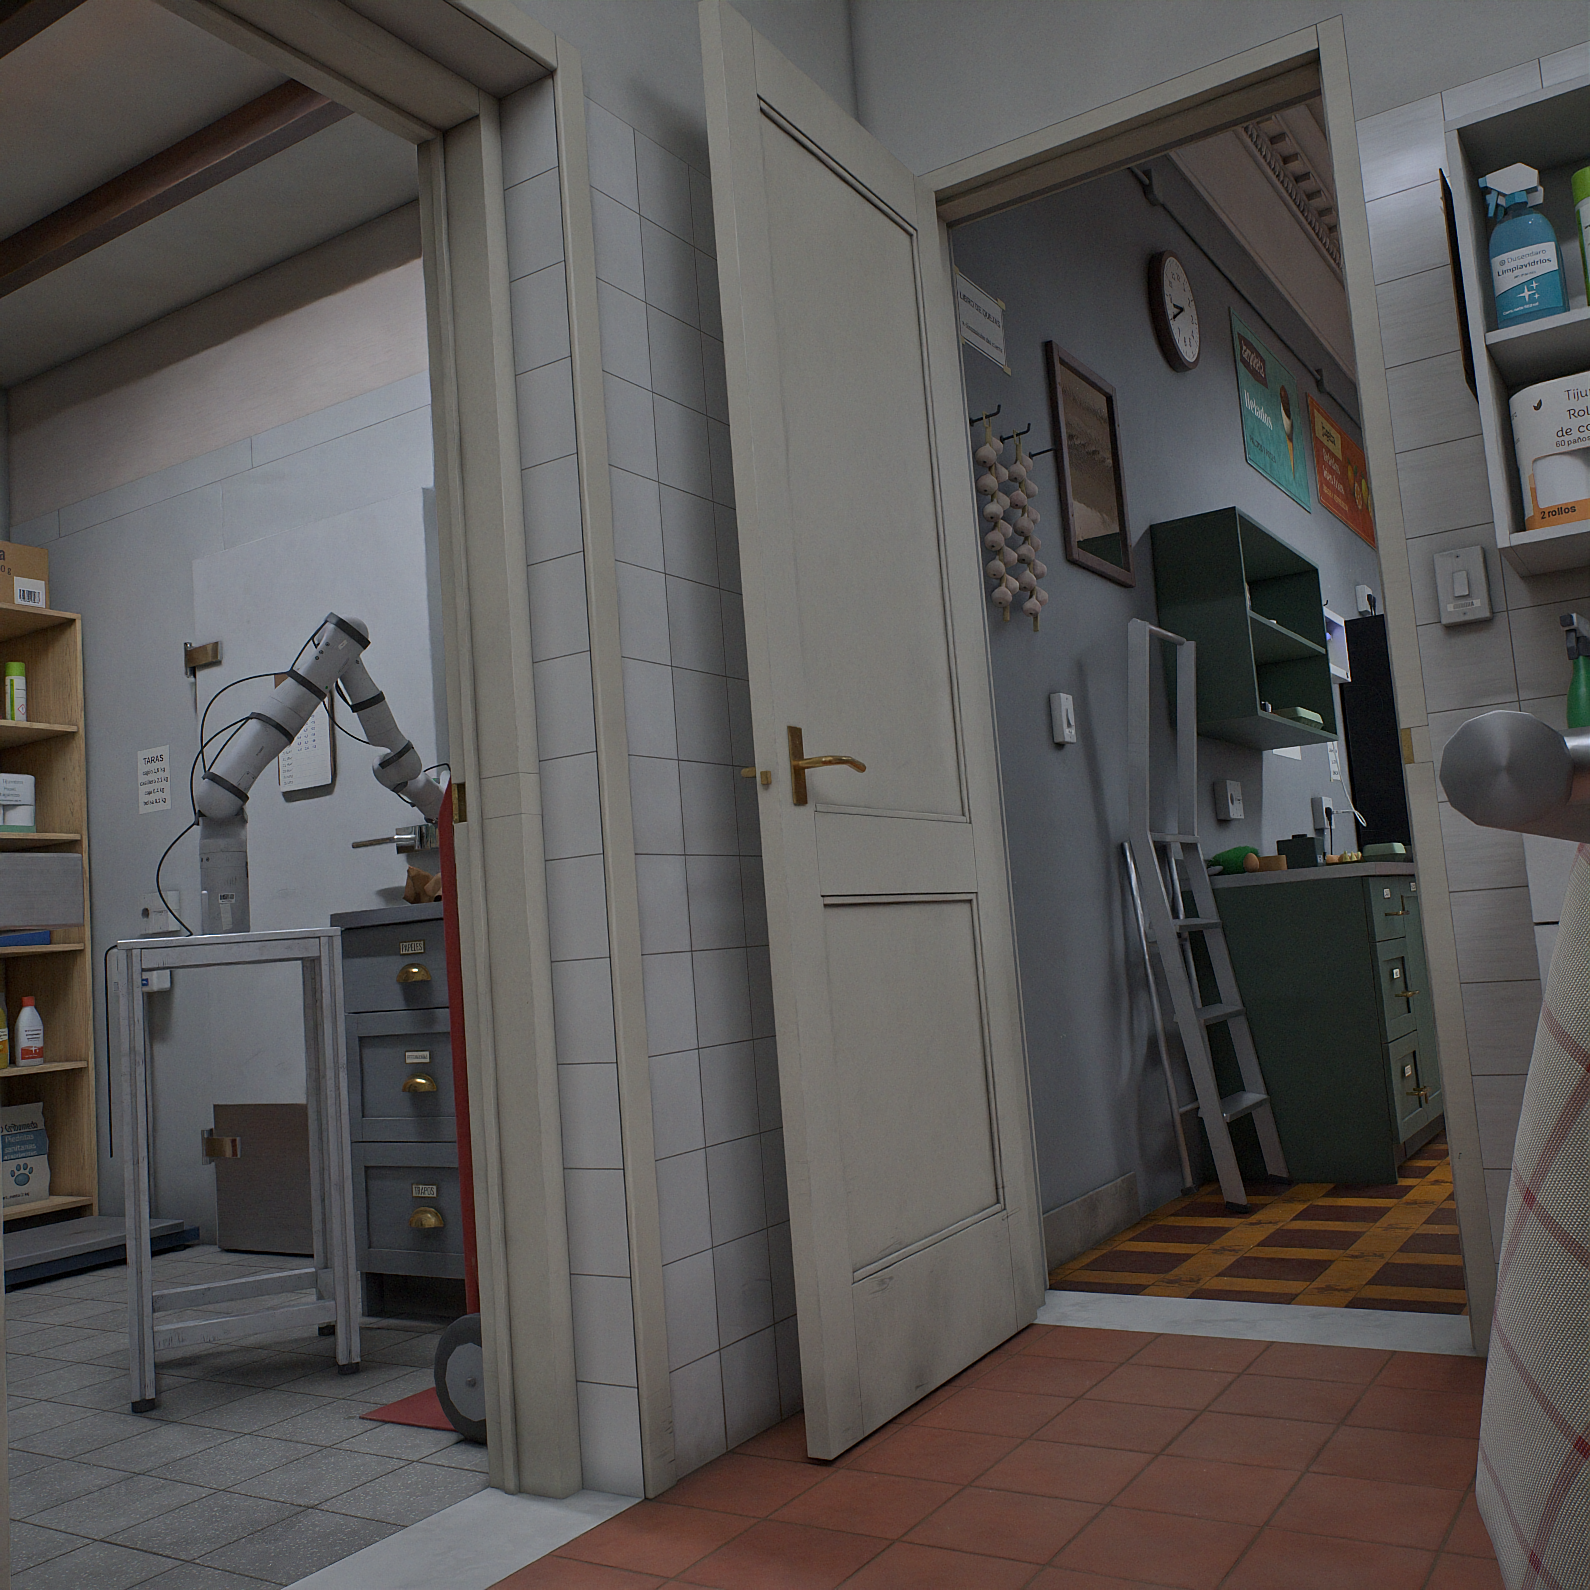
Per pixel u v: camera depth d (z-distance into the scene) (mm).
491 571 2259
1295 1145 4102
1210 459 5174
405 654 4009
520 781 2210
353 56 2146
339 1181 2901
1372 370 2591
